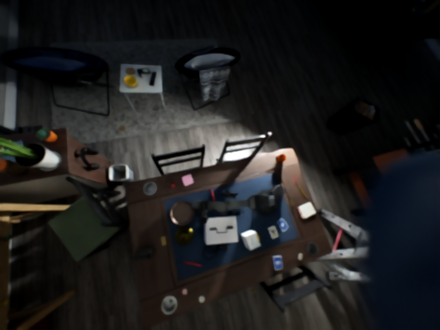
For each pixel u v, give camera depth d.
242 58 2.751
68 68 1.469
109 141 2.005
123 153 1.993
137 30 2.544
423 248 0.145
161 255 1.109
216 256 1.164
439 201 0.156
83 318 1.520
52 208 1.502
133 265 1.697
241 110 2.458
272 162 1.448
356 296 1.989
